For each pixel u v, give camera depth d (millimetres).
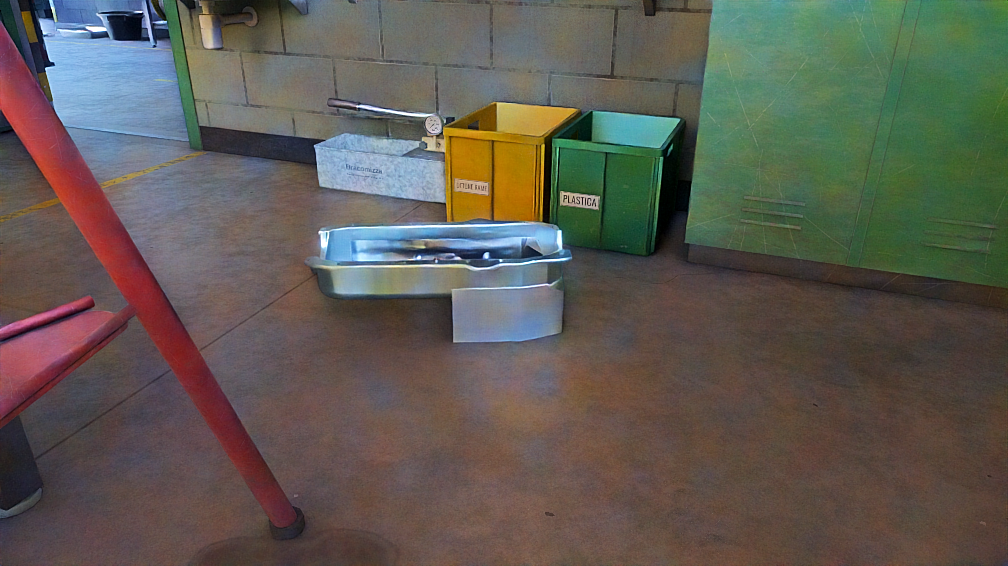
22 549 969
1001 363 1443
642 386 1350
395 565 952
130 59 5054
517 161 1943
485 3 2221
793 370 1409
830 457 1167
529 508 1052
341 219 2153
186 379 767
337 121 2581
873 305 1673
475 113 2152
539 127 2280
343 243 1576
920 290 1712
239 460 872
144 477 1103
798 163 1647
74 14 6478
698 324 1577
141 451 1159
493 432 1216
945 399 1324
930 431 1234
